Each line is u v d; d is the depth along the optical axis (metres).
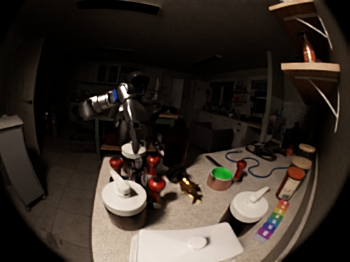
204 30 1.662
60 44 1.877
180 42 2.286
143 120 0.352
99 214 0.163
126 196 0.166
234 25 1.300
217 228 0.114
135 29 1.818
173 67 4.533
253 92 2.441
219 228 0.113
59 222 0.293
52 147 1.407
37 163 0.801
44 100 1.998
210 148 2.050
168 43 2.403
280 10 0.208
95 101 0.353
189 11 1.223
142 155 0.374
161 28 1.775
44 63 1.666
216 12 1.128
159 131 2.702
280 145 0.797
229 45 1.979
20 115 0.754
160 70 4.416
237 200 0.175
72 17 1.023
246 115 2.843
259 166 0.471
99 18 1.300
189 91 5.356
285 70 0.265
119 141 0.597
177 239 0.094
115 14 1.278
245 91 3.024
